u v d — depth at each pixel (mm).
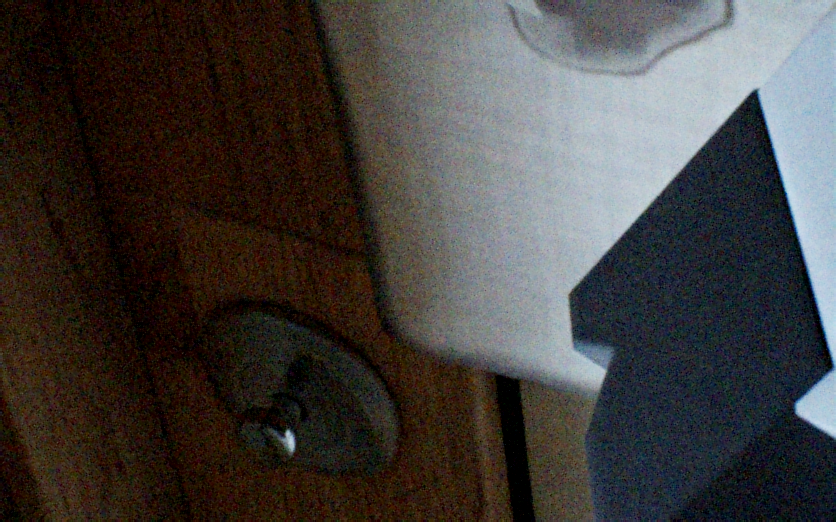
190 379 692
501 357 564
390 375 639
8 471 661
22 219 615
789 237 62
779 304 61
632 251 70
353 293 622
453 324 564
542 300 544
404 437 656
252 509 726
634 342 67
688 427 62
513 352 561
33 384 641
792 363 59
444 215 541
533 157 508
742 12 448
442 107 512
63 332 648
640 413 64
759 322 61
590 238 517
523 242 531
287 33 563
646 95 477
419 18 495
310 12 553
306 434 666
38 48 600
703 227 67
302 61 567
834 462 59
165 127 613
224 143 605
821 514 60
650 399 64
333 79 529
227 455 711
